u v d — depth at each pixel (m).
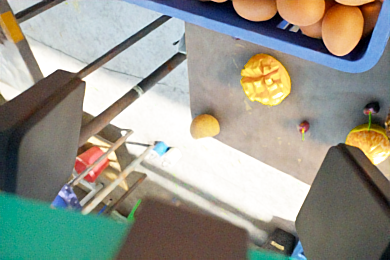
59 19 2.570
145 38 2.120
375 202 0.074
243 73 0.693
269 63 0.669
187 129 2.463
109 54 1.382
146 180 3.467
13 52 1.107
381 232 0.070
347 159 0.090
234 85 0.787
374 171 0.085
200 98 0.888
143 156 2.843
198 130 0.861
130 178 3.689
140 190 3.732
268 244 2.600
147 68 2.297
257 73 0.677
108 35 2.329
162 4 0.498
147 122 2.739
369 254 0.071
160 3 0.500
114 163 3.025
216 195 2.806
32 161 0.068
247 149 0.902
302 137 0.761
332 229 0.088
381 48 0.354
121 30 2.212
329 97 0.657
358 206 0.079
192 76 0.853
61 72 0.088
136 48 2.235
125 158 3.438
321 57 0.400
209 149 2.454
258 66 0.665
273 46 0.430
